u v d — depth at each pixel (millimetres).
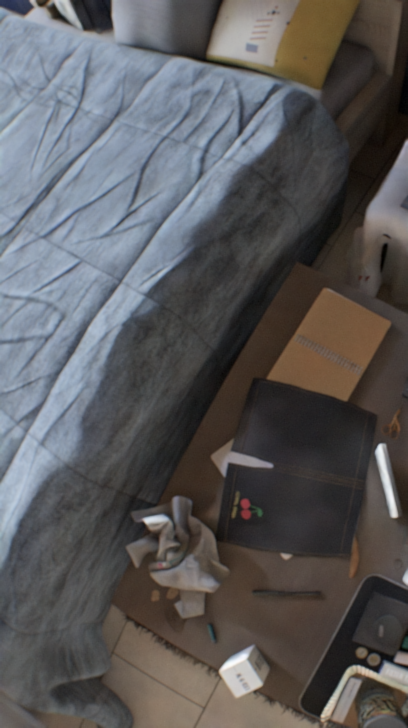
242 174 1088
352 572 1013
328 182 1274
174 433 1208
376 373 1127
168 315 1026
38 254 1031
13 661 837
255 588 1007
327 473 1060
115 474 1007
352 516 1043
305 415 1081
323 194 1275
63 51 1183
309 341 1123
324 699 955
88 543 990
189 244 1052
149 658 1353
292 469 1052
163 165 1102
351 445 1084
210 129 1132
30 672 871
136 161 1103
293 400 1085
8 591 851
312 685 961
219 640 976
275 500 1039
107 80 1157
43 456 924
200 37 1175
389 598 995
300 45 1122
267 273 1233
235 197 1078
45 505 901
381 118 1586
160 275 1030
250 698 1346
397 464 1083
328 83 1247
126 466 1042
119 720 1190
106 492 1002
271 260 1211
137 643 1361
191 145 1120
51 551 892
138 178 1089
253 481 1047
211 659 965
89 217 1060
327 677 967
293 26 1086
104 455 957
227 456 1063
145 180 1090
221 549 1022
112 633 1361
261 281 1220
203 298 1066
